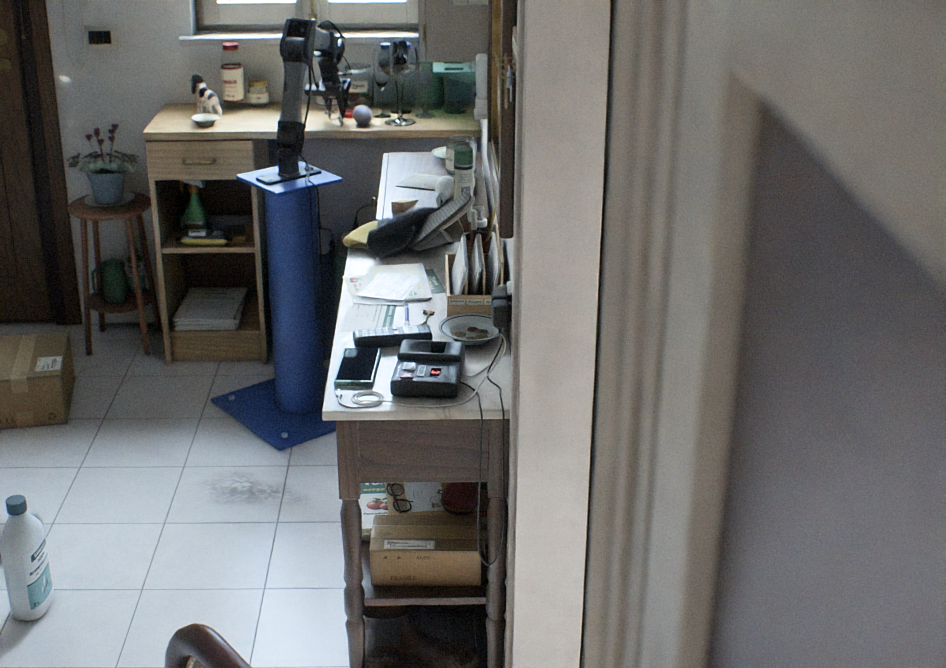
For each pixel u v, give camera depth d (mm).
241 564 3248
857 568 513
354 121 4107
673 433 814
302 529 3400
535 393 2208
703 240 719
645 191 862
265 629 3002
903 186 411
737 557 718
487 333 2602
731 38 646
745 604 700
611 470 1092
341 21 4305
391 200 3356
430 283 2870
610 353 1052
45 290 4586
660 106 832
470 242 2881
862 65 449
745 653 699
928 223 391
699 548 773
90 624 3012
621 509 962
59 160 4396
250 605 3088
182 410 4026
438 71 3969
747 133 671
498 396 2357
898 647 466
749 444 690
